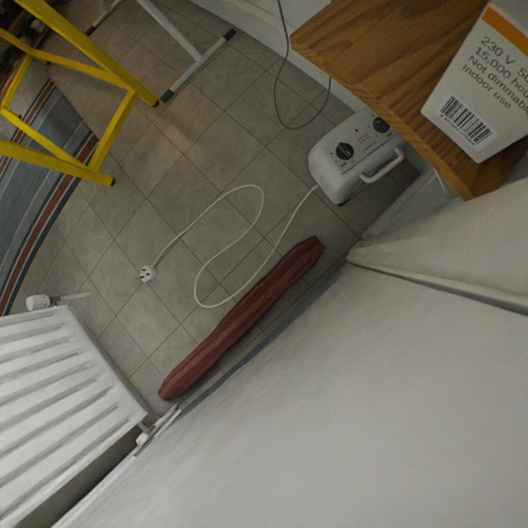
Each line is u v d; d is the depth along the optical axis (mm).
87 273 987
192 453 275
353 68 196
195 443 309
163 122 908
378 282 293
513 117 116
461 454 55
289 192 827
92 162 817
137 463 514
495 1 72
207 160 876
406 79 188
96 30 986
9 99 970
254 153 845
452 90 141
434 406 80
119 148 947
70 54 1019
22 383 505
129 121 938
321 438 121
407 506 54
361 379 144
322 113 800
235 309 796
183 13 890
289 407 192
